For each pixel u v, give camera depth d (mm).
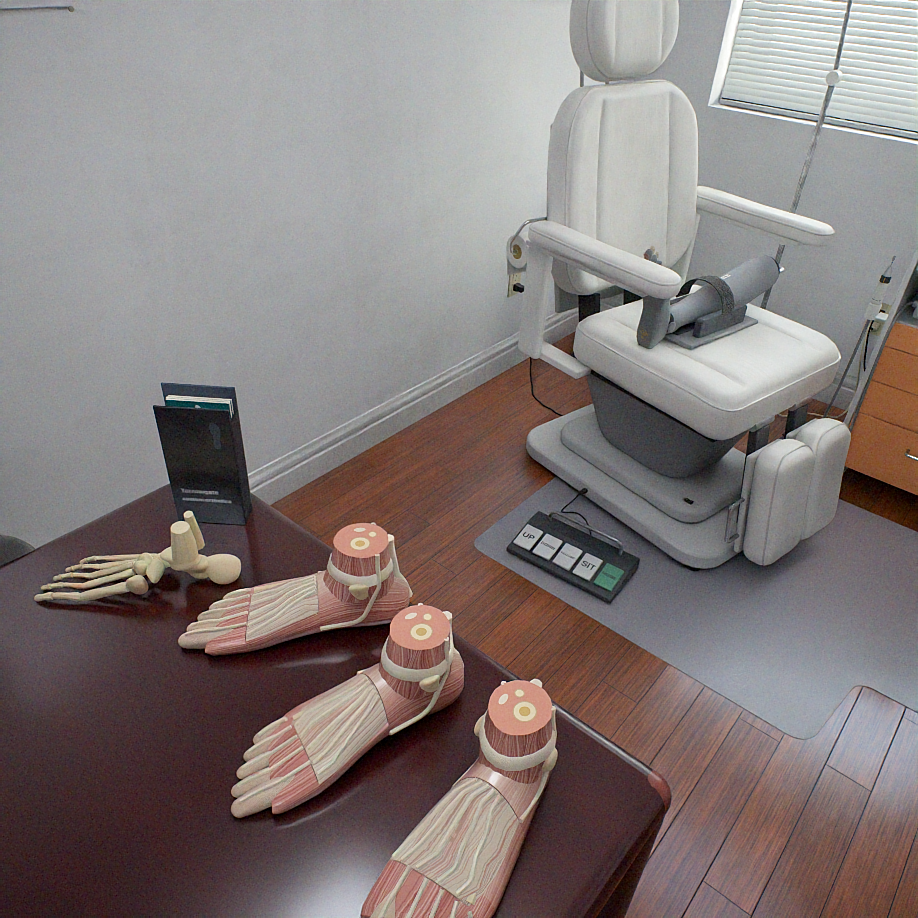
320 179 1860
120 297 1582
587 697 1696
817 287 2692
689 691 1724
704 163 2761
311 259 1944
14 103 1287
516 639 1823
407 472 2349
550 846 637
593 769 697
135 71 1418
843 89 2446
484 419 2623
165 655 778
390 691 684
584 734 727
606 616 1899
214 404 868
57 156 1374
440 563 2025
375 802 661
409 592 825
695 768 1565
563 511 2232
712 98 2670
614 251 1781
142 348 1672
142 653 779
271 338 1950
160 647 786
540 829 649
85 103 1374
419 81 1978
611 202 2026
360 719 668
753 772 1564
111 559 869
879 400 2201
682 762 1575
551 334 3082
